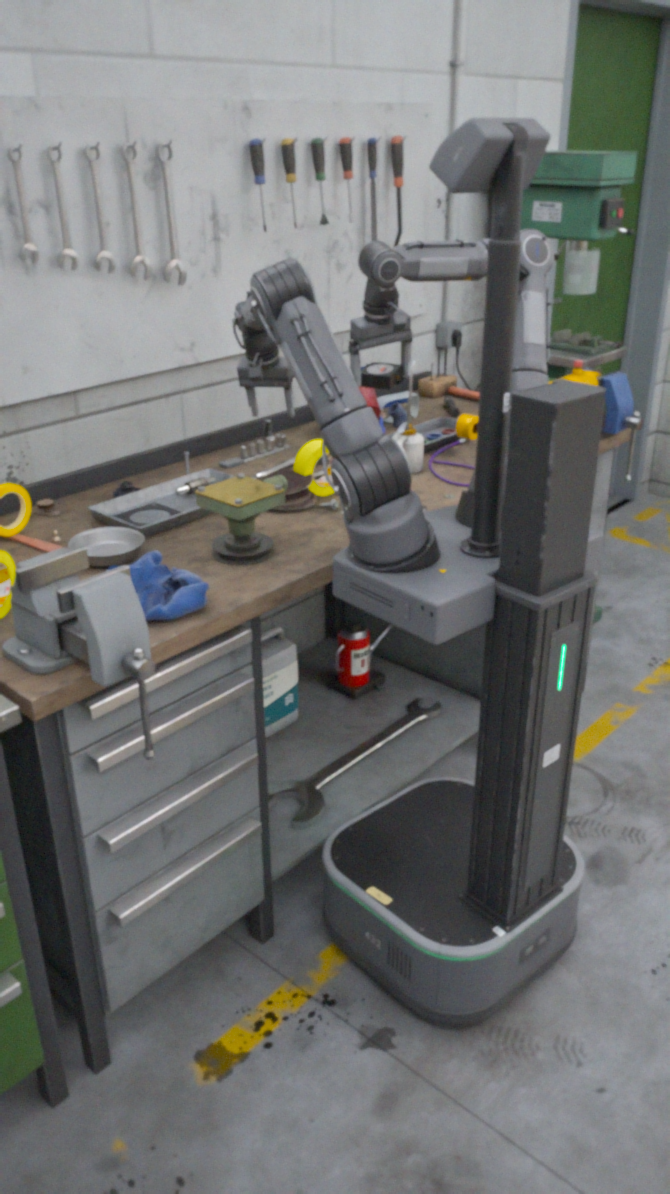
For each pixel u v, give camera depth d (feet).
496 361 5.221
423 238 9.739
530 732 5.641
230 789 6.314
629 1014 6.660
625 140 13.259
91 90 6.694
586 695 10.407
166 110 7.108
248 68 7.636
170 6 6.950
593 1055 6.366
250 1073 6.261
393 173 8.996
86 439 7.524
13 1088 6.162
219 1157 5.744
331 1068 6.293
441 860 6.874
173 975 6.994
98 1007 6.062
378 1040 6.483
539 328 6.064
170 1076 6.242
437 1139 5.841
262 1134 5.876
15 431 7.054
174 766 5.845
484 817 6.132
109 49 6.702
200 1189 5.567
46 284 6.807
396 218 9.347
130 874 5.835
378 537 5.371
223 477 7.635
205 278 7.840
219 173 7.634
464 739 8.775
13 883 5.242
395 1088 6.157
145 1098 6.099
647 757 9.380
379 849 6.983
